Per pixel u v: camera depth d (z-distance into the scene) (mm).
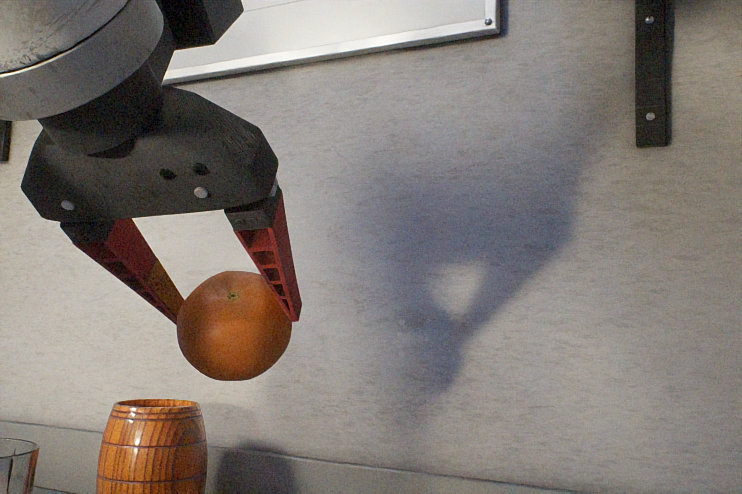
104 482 520
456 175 571
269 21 655
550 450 516
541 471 517
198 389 658
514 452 527
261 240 347
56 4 231
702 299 484
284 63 646
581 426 509
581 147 531
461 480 531
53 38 236
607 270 513
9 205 798
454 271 563
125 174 304
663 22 506
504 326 541
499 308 544
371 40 606
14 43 233
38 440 723
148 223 706
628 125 518
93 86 252
